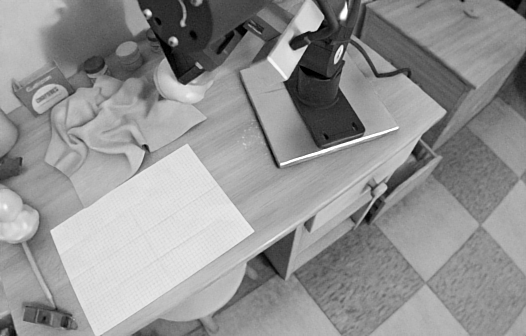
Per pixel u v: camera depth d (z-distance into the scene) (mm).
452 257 935
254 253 403
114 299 372
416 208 1028
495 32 865
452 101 849
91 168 466
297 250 719
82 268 392
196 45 179
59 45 529
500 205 1013
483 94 964
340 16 351
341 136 458
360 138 467
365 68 557
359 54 577
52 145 487
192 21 167
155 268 392
